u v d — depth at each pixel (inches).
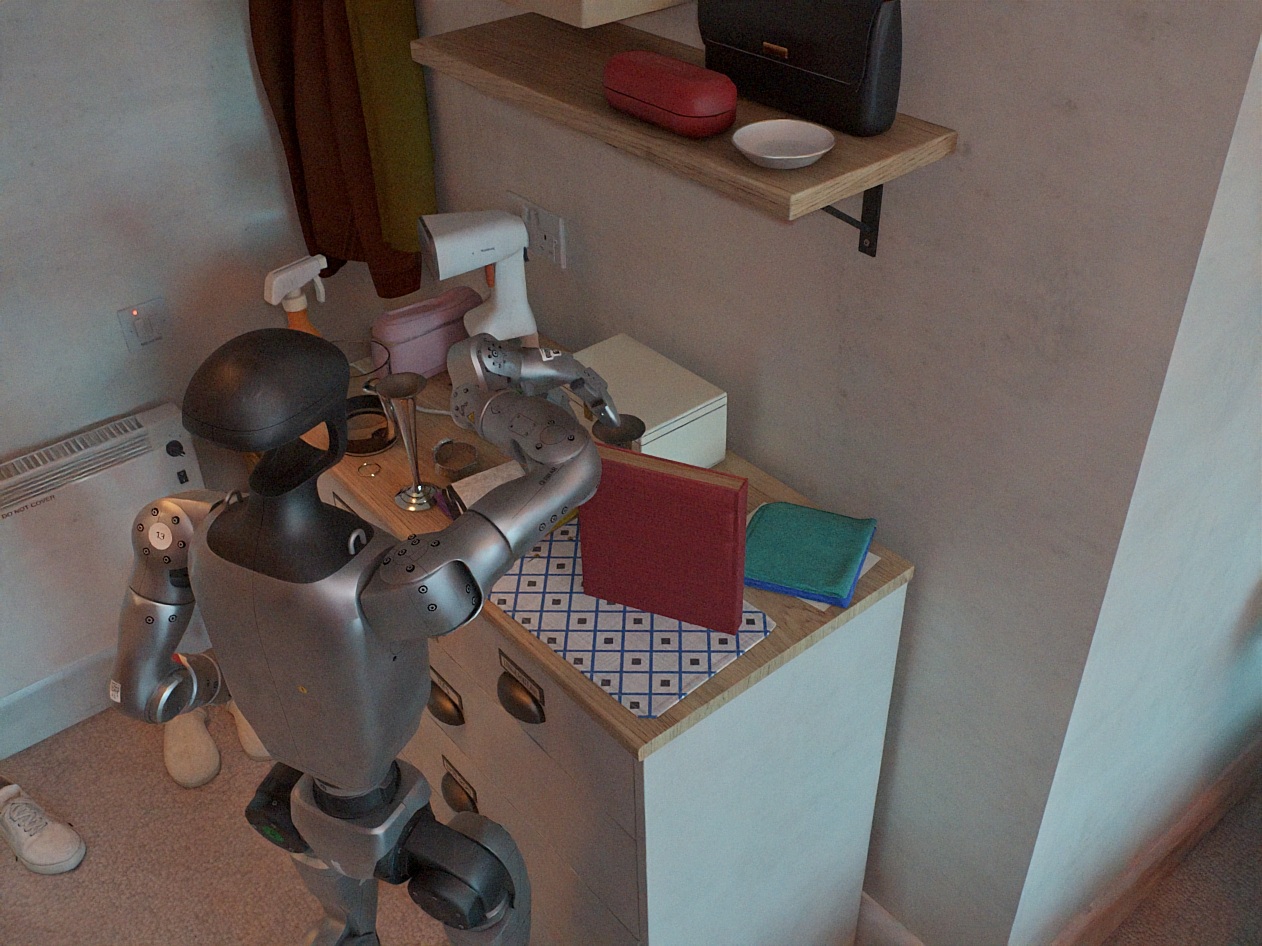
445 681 65.77
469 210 79.89
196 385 38.40
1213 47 38.01
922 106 47.72
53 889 82.76
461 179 79.09
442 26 73.46
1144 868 76.29
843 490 60.95
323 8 76.18
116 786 89.95
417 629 41.85
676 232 63.34
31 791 89.76
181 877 83.29
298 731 46.44
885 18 43.54
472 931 54.64
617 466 50.78
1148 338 43.90
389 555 42.02
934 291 51.02
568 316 75.31
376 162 79.53
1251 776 85.39
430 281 88.74
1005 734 58.61
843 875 69.84
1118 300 44.25
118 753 92.57
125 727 94.73
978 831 63.31
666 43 57.03
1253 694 77.21
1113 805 66.67
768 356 61.42
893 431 56.37
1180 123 39.81
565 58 55.52
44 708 92.71
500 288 68.19
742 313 61.69
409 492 62.27
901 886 71.19
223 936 79.47
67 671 92.81
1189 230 41.03
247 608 42.73
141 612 45.91
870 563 57.62
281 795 54.03
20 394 81.39
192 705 50.40
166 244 83.34
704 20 49.59
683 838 55.05
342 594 41.24
